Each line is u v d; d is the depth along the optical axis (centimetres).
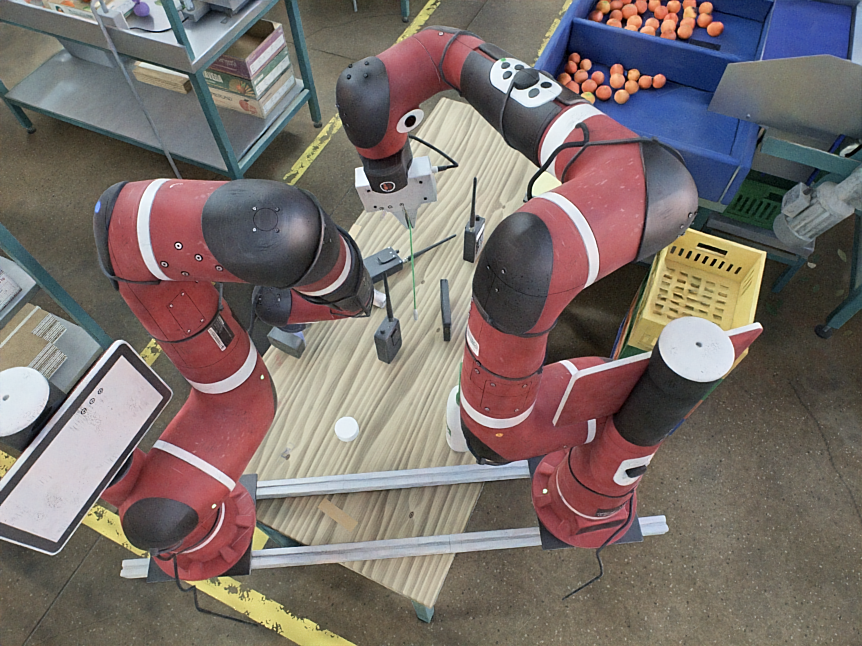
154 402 81.3
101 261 58.6
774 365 228.9
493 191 164.5
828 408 218.8
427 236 156.2
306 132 305.9
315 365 136.2
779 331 237.0
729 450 211.0
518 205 161.5
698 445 212.2
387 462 123.6
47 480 67.4
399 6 367.8
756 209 234.3
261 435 90.3
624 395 75.2
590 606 184.8
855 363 228.6
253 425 87.7
